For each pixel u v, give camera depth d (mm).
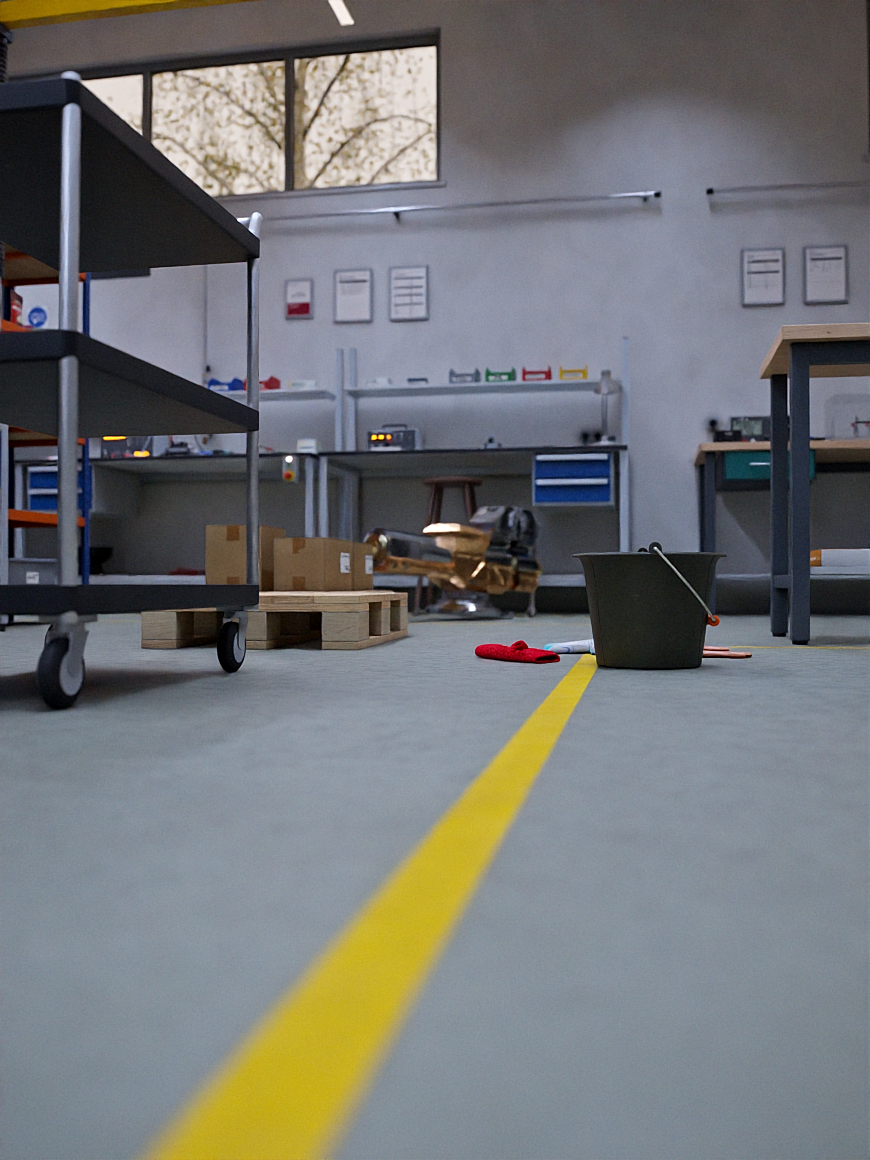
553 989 472
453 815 828
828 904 594
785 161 6312
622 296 6487
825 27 6267
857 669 2218
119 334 7077
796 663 2389
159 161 1752
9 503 5070
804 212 6294
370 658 2567
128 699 1655
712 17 6384
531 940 537
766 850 717
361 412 6781
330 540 4070
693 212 6409
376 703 1605
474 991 470
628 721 1393
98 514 6598
